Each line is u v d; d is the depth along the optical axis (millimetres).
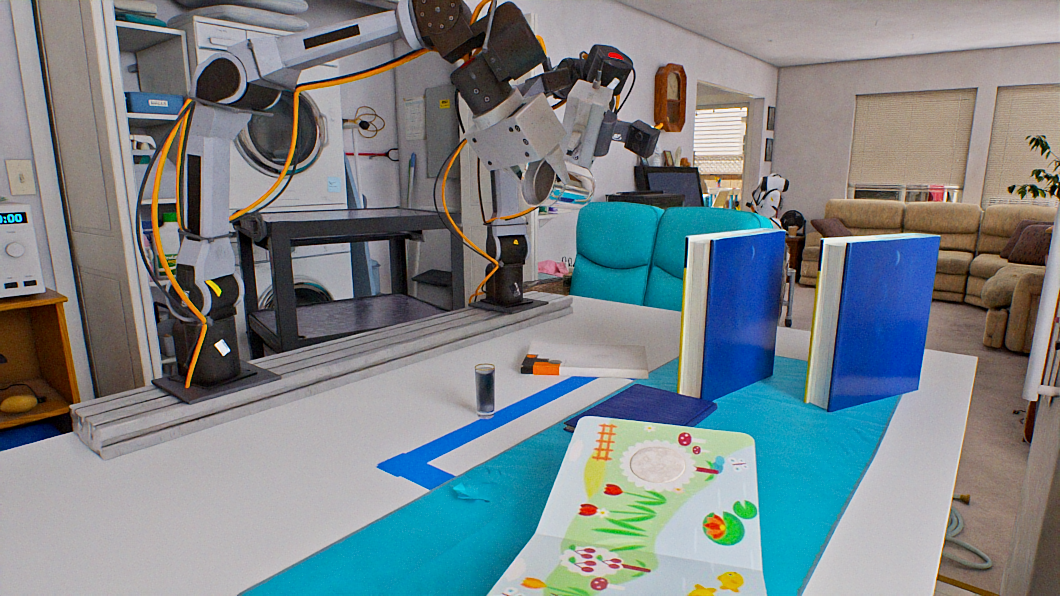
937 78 6158
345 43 701
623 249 2971
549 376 994
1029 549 1129
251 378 844
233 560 519
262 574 501
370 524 574
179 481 652
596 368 985
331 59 735
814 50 6117
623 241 2974
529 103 690
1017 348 3981
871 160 6721
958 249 5972
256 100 746
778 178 4602
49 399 1844
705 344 845
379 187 4155
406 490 637
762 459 704
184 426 762
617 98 942
